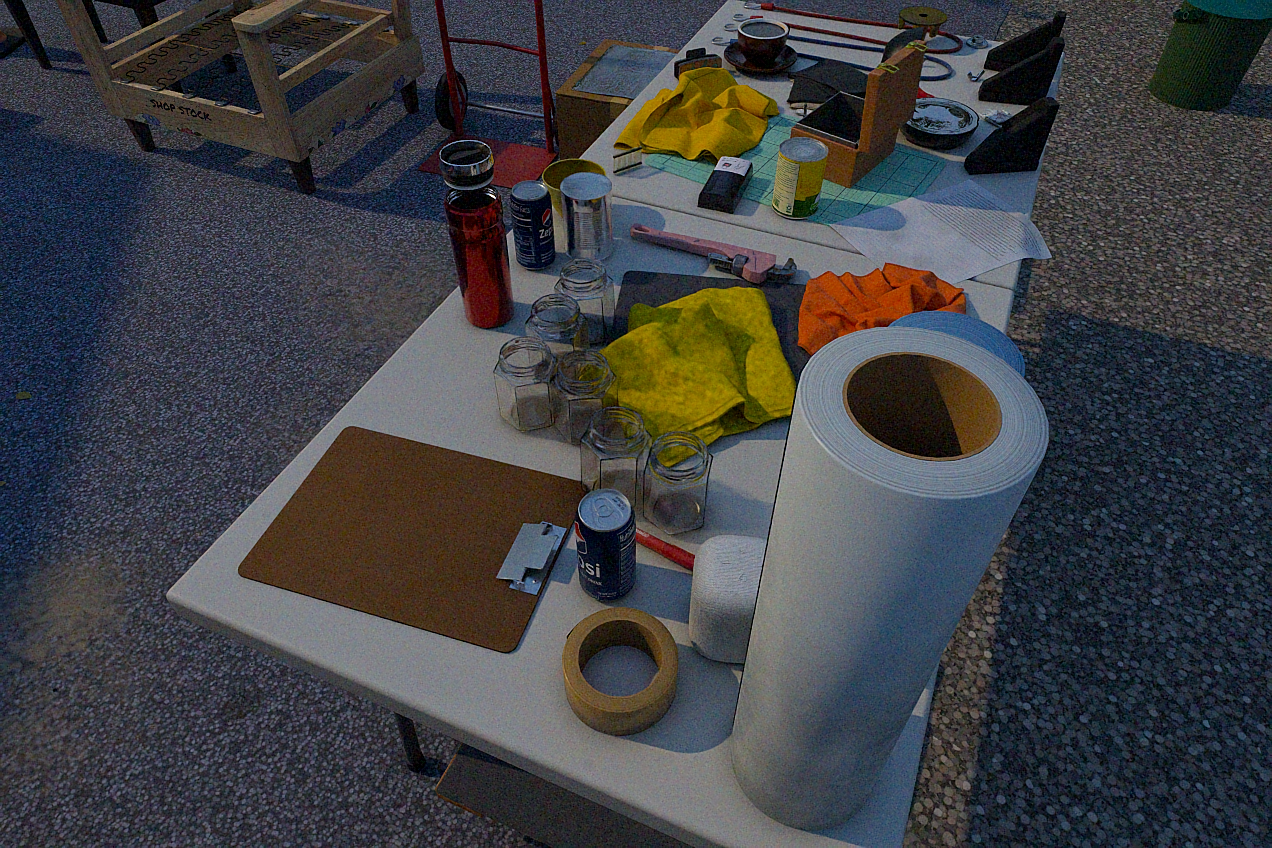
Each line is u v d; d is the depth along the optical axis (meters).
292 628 0.869
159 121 2.812
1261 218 2.732
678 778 0.766
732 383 1.059
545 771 0.786
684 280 1.269
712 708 0.811
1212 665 1.658
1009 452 0.432
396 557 0.926
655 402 1.077
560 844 1.298
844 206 1.411
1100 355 2.279
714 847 0.742
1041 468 2.004
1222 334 2.339
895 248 1.332
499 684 0.828
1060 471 1.998
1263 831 1.449
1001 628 1.711
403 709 0.831
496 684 0.828
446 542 0.940
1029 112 1.465
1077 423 2.105
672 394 1.076
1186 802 1.480
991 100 1.672
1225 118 3.194
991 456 0.430
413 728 1.404
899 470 0.424
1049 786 1.497
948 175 1.485
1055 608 1.744
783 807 0.715
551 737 0.791
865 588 0.476
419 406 1.090
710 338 1.115
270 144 2.676
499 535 0.946
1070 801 1.480
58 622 1.712
